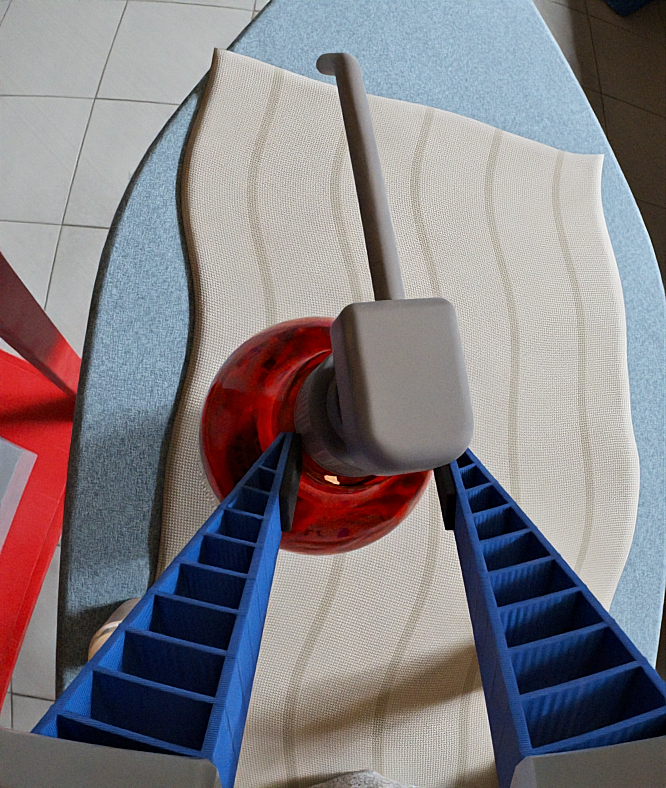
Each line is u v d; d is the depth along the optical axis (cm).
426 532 37.1
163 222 36.9
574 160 42.9
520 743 7.0
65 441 103.0
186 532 34.4
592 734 7.0
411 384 12.6
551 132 43.1
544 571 10.9
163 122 129.8
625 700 8.3
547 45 44.6
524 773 6.4
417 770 34.8
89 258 123.0
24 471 96.9
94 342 35.4
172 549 34.1
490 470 38.3
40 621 111.4
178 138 37.9
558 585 10.7
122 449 34.8
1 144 122.5
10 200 121.4
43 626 111.4
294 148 39.0
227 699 8.1
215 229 37.3
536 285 40.7
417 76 41.7
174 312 36.3
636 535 39.8
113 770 6.5
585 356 40.7
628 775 6.1
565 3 157.7
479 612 10.4
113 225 36.6
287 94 39.4
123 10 132.4
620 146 151.9
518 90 43.2
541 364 40.0
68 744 6.8
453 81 42.2
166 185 37.3
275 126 39.0
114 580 33.6
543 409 39.5
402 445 12.3
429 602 36.5
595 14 159.5
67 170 124.5
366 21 41.7
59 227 122.7
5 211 120.9
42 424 102.6
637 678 8.1
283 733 33.9
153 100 130.2
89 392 34.9
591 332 41.0
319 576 35.6
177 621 10.4
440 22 42.9
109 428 34.8
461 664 36.3
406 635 36.0
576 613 10.0
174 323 36.3
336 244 38.6
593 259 41.8
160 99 130.5
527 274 40.7
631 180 150.8
